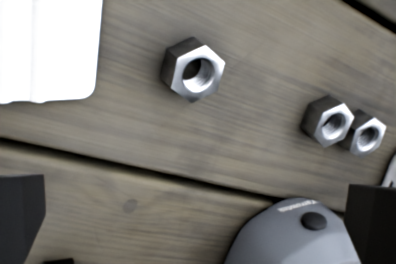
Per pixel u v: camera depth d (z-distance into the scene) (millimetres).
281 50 311
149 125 293
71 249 310
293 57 318
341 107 335
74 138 275
